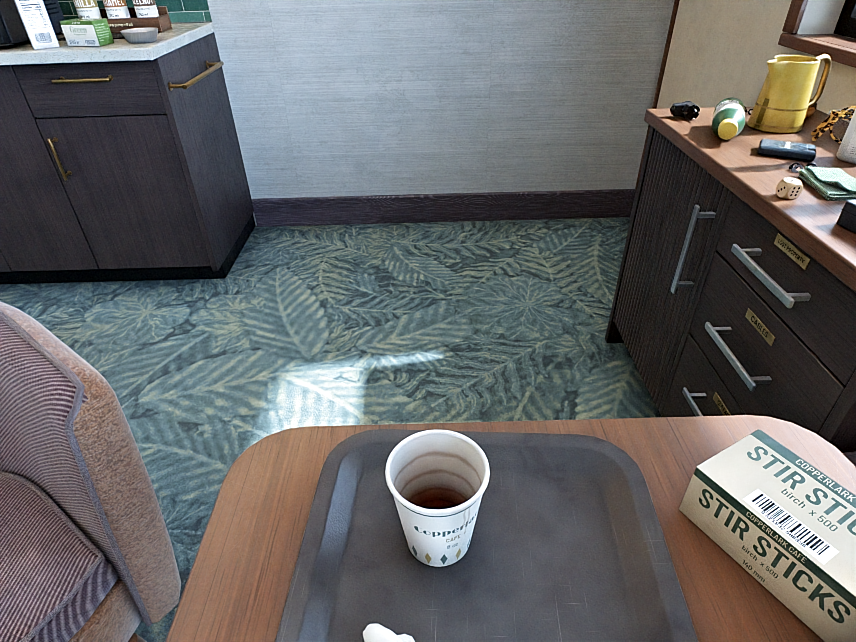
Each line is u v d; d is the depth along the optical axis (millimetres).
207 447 1529
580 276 2245
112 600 826
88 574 774
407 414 1617
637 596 416
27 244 2107
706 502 452
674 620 386
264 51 2255
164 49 1768
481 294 2149
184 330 1995
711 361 1182
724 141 1204
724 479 439
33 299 2196
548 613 411
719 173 1090
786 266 925
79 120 1835
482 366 1790
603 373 1748
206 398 1694
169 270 2270
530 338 1908
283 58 2272
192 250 2132
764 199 947
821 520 406
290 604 402
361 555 453
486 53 2271
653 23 2211
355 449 525
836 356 816
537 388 1697
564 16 2193
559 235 2554
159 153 1905
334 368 1799
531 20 2200
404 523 420
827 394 836
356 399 1675
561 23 2208
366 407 1645
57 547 798
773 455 457
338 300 2137
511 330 1949
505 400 1657
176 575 911
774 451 461
